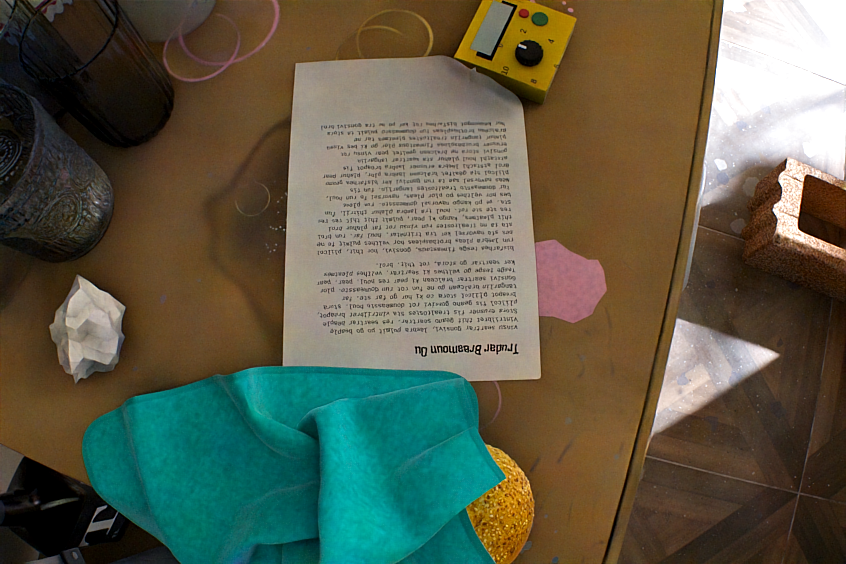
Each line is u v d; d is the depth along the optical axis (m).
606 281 0.383
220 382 0.363
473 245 0.388
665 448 1.194
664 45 0.418
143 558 0.617
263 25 0.425
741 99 1.348
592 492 0.358
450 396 0.348
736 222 1.287
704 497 1.172
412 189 0.396
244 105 0.412
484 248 0.387
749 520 1.159
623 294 0.381
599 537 0.352
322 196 0.396
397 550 0.305
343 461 0.329
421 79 0.412
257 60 0.419
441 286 0.383
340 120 0.407
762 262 1.226
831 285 1.195
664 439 1.197
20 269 0.391
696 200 0.393
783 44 1.381
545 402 0.369
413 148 0.402
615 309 0.380
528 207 0.392
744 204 1.295
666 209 0.392
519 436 0.365
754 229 1.224
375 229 0.391
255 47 0.421
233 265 0.389
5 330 0.382
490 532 0.321
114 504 0.365
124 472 0.361
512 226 0.390
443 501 0.316
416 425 0.348
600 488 0.358
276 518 0.330
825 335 1.233
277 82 0.415
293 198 0.396
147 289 0.387
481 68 0.396
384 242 0.389
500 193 0.394
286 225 0.394
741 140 1.326
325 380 0.372
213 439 0.360
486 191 0.395
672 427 1.202
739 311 1.247
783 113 1.341
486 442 0.365
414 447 0.346
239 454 0.357
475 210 0.392
